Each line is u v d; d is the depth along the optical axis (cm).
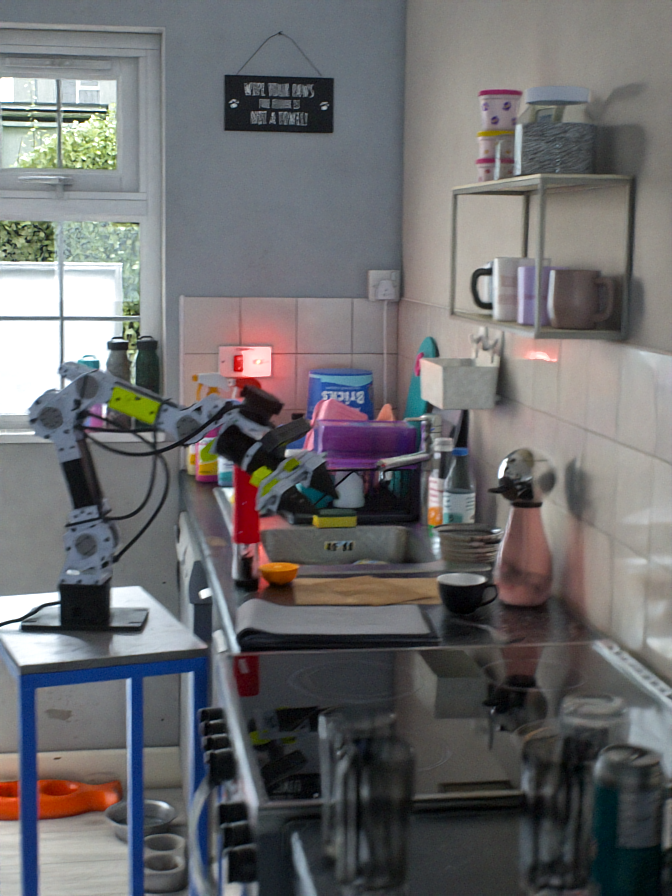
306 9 386.7
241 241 392.7
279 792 162.7
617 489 228.6
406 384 390.9
